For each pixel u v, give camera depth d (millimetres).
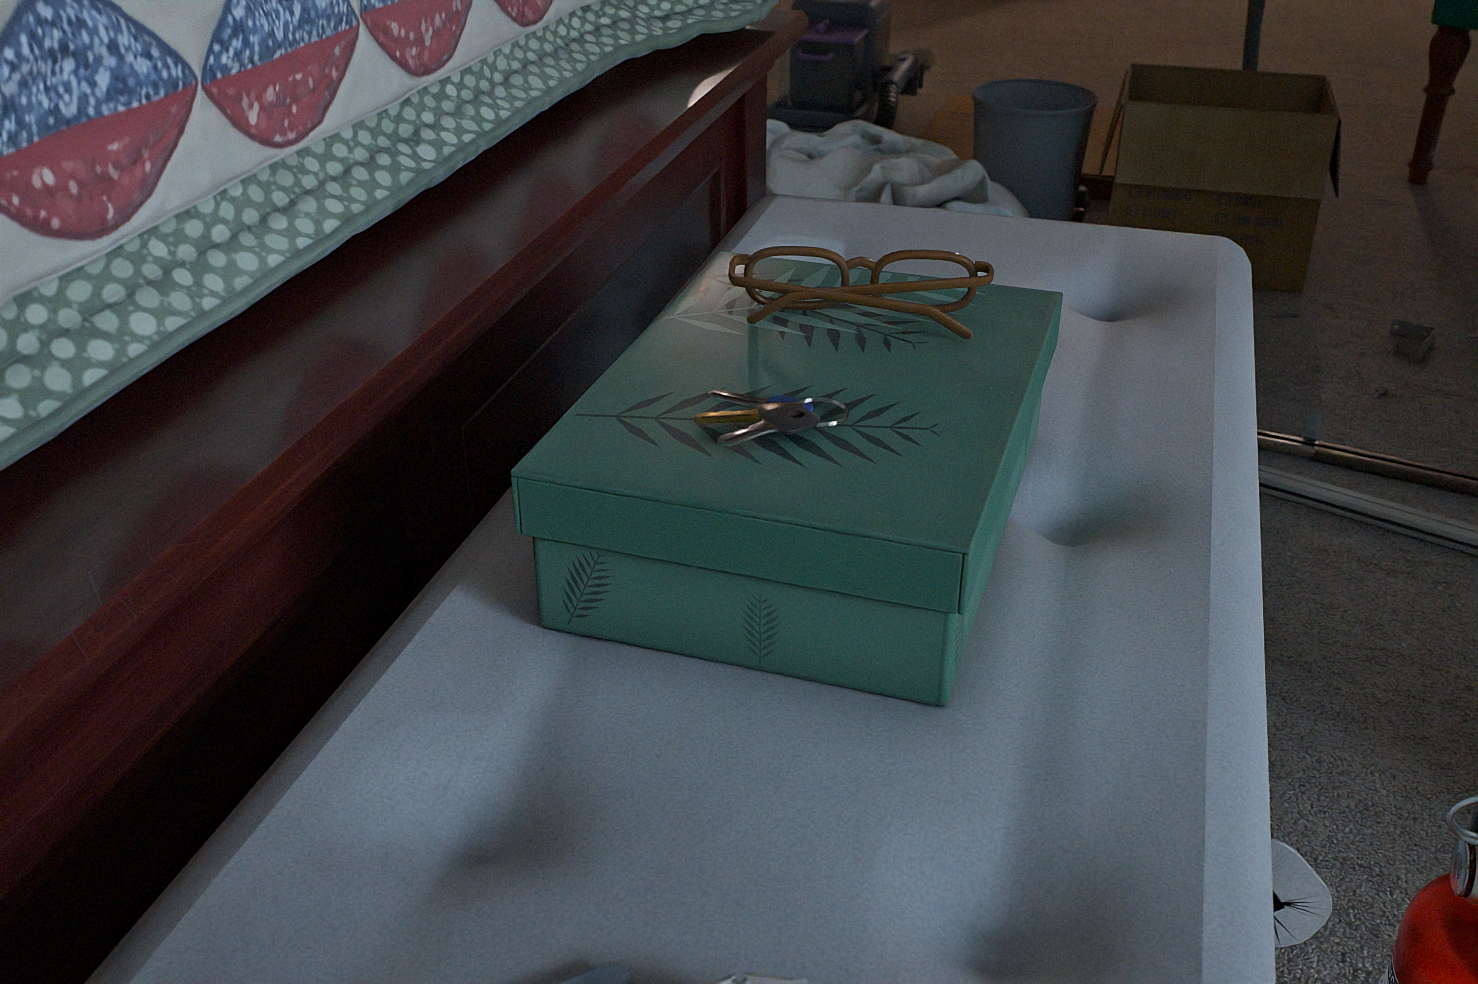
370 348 757
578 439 653
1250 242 2210
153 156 727
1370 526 1639
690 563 622
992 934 549
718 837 563
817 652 629
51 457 655
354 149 894
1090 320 1000
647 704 629
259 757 767
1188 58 3499
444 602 691
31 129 650
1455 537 1589
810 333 755
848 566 598
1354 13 3932
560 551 647
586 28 1212
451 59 1012
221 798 738
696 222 1379
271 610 744
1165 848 552
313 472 680
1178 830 560
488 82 1055
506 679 645
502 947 512
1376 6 4009
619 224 1155
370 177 891
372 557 856
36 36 646
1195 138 2145
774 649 636
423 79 985
